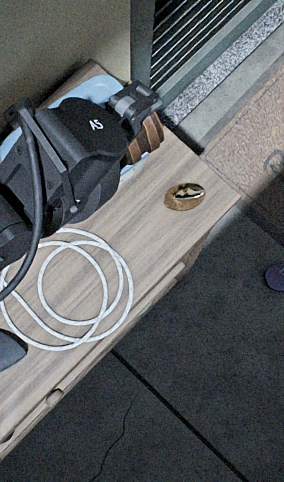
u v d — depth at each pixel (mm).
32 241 479
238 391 1757
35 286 992
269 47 1935
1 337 962
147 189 1022
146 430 1735
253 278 1812
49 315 985
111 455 1723
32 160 472
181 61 1746
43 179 492
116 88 940
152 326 1784
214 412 1746
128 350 1771
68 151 474
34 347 976
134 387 1754
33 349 976
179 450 1728
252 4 1826
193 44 1690
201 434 1736
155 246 1006
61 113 490
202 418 1743
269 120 1883
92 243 1000
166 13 1413
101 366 1763
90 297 991
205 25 1610
